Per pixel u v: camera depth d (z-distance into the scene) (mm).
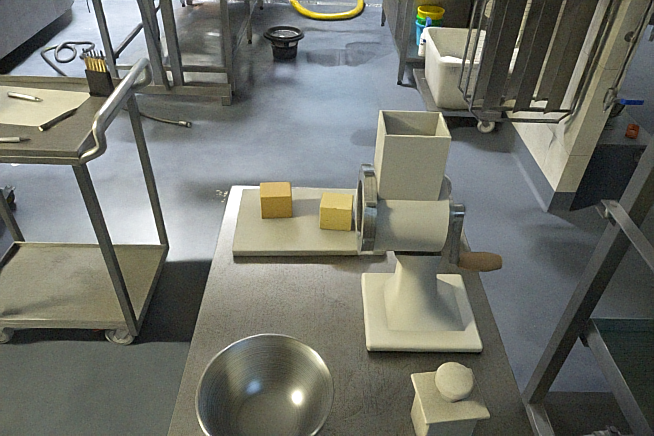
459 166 2684
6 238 2103
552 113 2361
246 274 802
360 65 3758
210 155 2679
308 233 865
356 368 671
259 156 2689
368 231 570
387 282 750
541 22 1863
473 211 2372
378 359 684
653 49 4288
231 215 920
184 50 3867
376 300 742
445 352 692
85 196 1232
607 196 2512
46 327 1588
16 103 1365
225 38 3026
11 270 1754
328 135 2898
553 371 1304
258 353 629
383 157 537
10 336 1668
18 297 1659
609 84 1986
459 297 753
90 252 1841
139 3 2534
